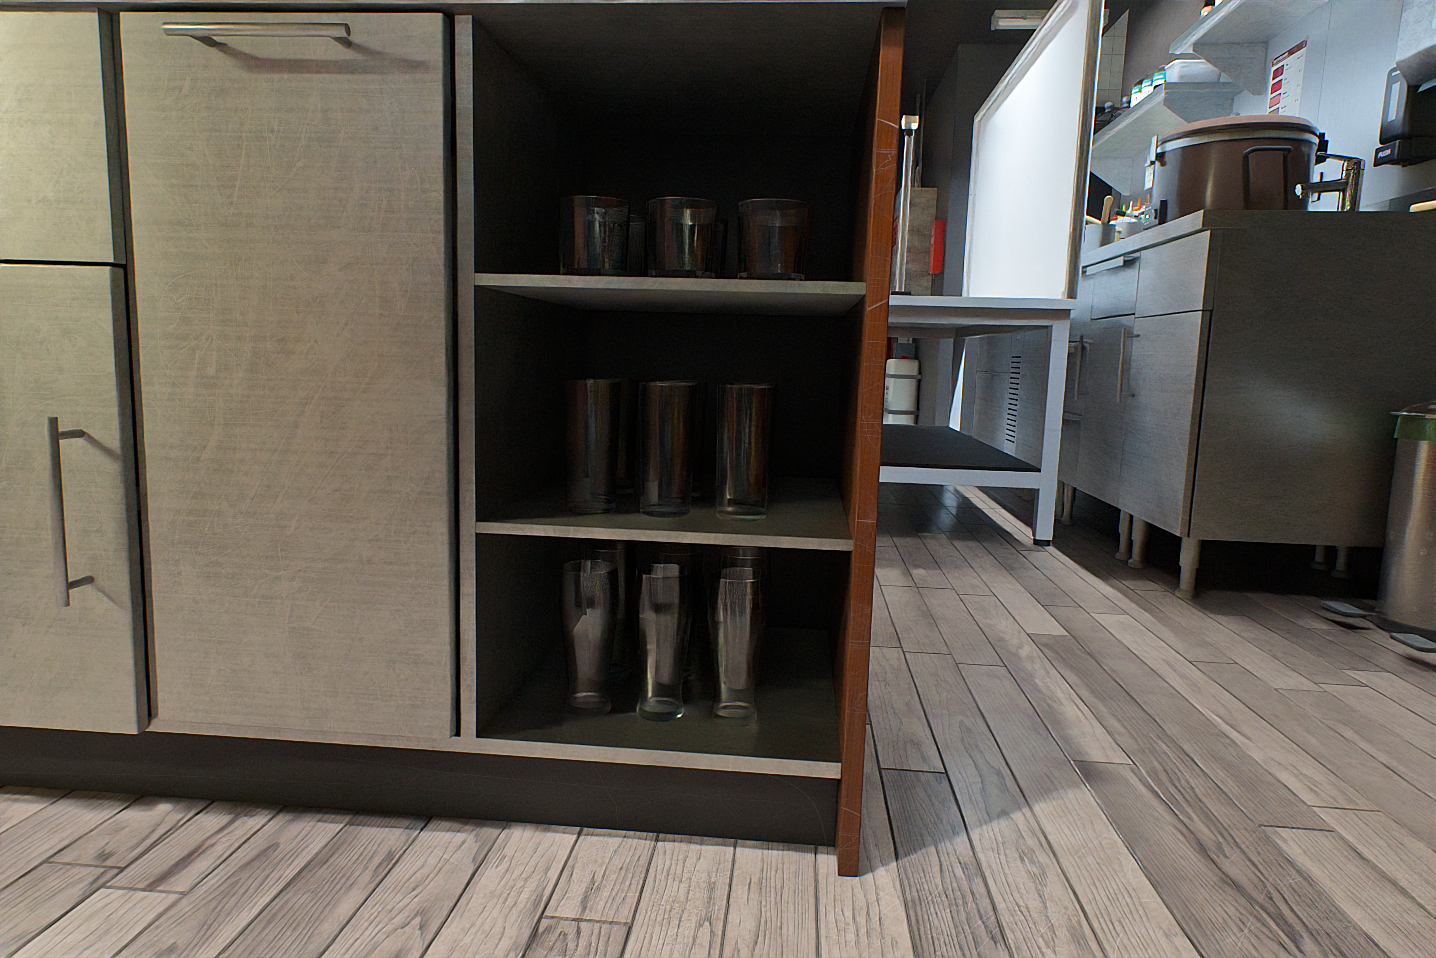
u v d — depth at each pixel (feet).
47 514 3.261
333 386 3.100
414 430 3.093
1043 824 3.570
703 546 4.731
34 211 3.126
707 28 3.016
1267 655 5.795
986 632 6.092
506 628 3.588
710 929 2.855
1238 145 7.975
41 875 3.048
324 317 3.072
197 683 3.292
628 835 3.391
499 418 3.395
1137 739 4.417
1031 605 6.809
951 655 5.615
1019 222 11.170
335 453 3.130
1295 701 5.001
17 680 3.358
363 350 3.074
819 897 3.041
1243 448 6.895
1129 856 3.359
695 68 3.438
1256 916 3.020
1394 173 7.898
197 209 3.064
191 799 3.571
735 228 4.507
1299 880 3.243
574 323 4.460
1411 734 4.598
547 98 3.846
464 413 3.137
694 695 3.759
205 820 3.418
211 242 3.075
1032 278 10.411
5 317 3.178
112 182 3.103
